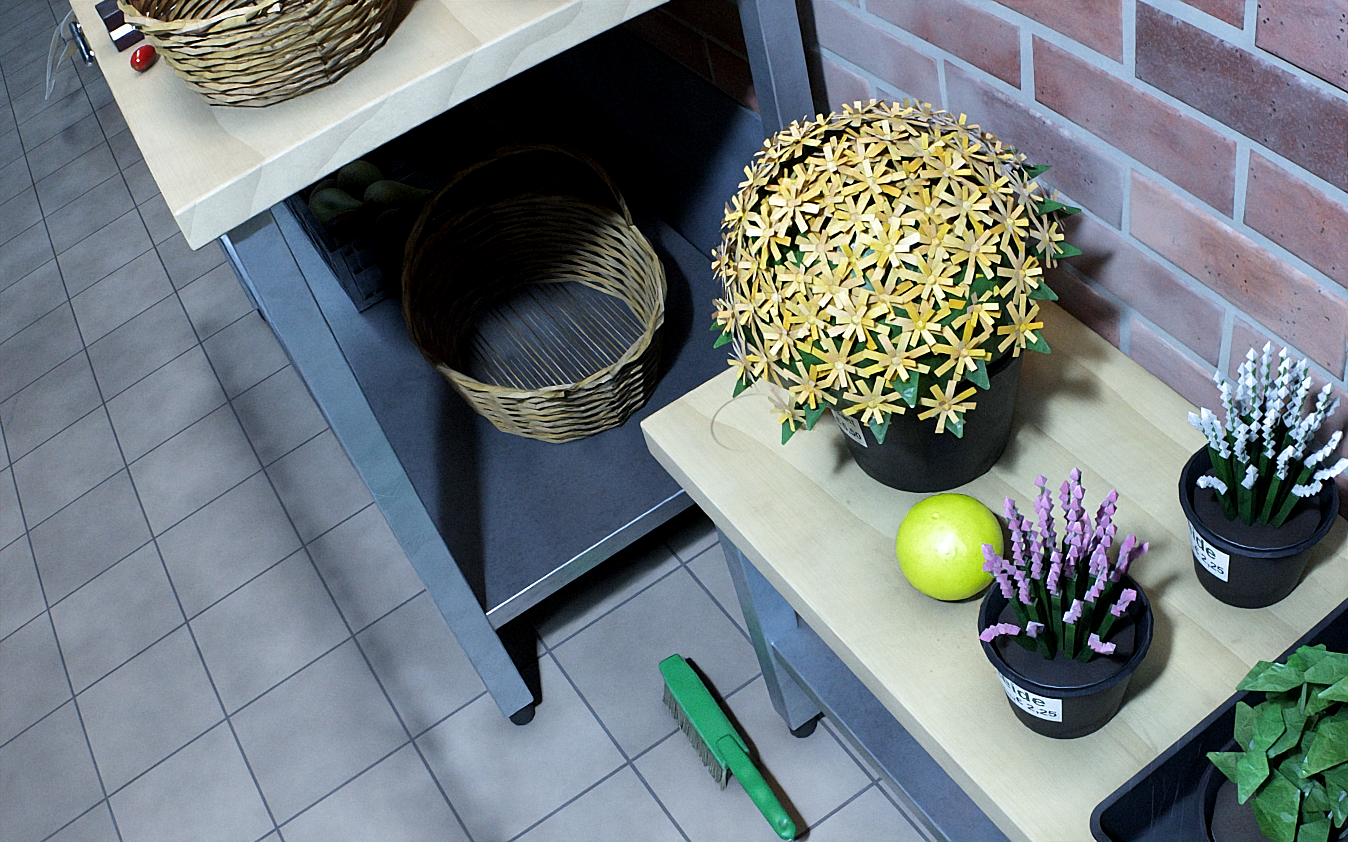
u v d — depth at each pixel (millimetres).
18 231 2515
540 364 1638
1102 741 868
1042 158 1058
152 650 1702
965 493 1018
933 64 1117
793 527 1020
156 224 2404
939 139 839
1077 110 985
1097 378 1075
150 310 2216
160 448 1966
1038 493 1008
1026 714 861
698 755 1489
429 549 1288
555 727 1538
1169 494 990
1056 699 814
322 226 1846
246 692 1633
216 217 926
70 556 1846
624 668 1578
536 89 2125
